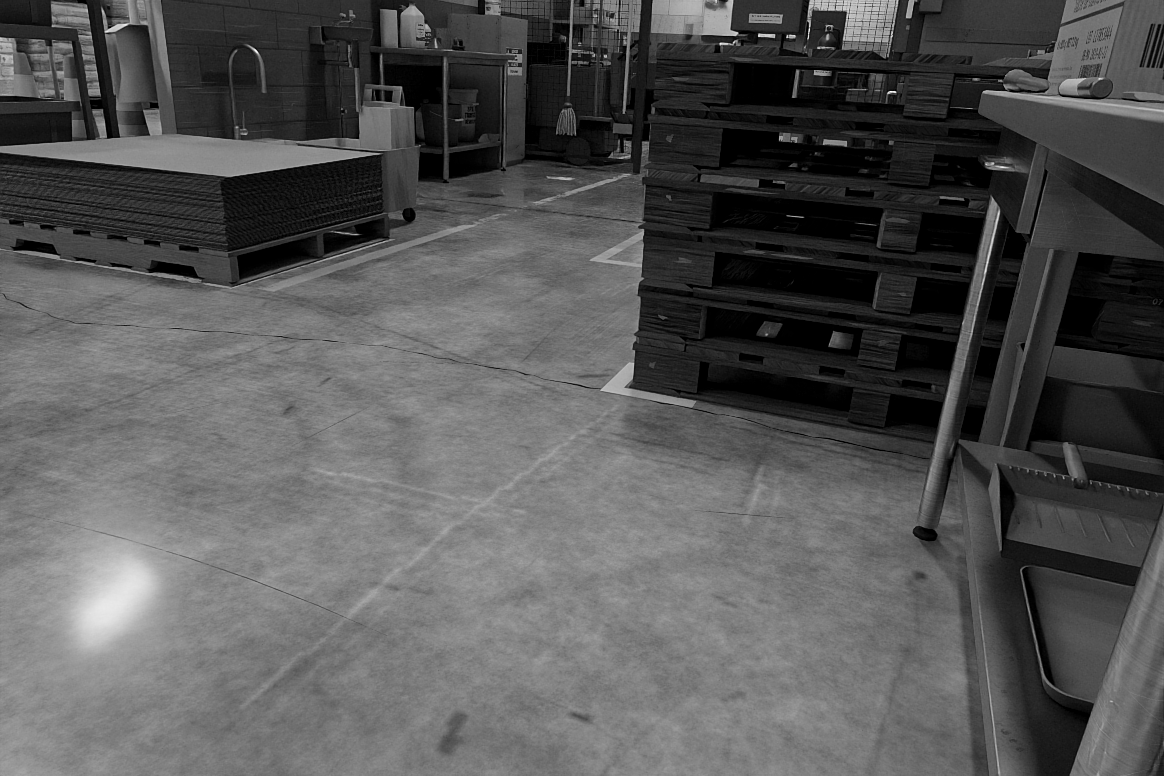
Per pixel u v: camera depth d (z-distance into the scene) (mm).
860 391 1995
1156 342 1740
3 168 3161
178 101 4130
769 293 2014
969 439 1961
